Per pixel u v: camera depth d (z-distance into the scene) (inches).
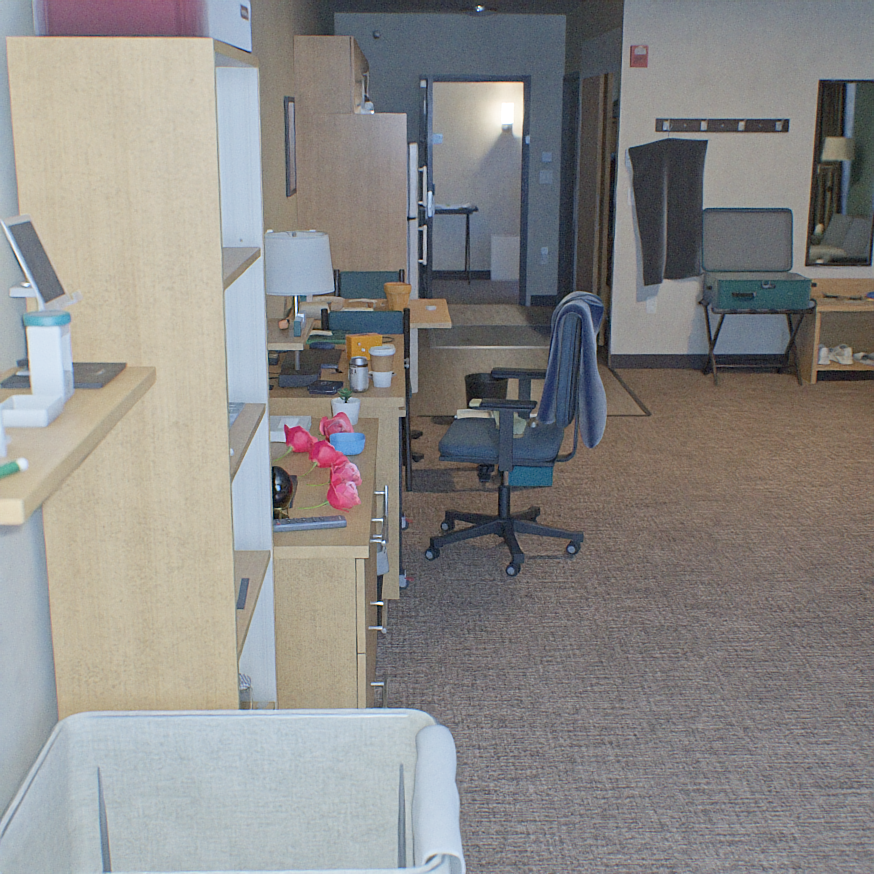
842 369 320.96
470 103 509.90
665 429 272.75
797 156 327.07
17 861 66.32
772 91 322.79
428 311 246.56
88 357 75.03
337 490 114.87
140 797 78.10
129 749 77.13
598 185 365.25
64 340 64.82
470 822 119.72
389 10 416.14
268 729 76.98
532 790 125.49
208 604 79.16
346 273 274.67
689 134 324.85
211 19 74.27
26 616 76.50
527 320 420.81
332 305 244.89
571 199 442.87
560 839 116.95
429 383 319.38
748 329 338.09
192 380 75.57
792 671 152.92
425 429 271.84
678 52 319.68
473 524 208.04
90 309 74.32
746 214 329.56
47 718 80.93
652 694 146.62
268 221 215.23
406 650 158.49
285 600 107.09
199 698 80.74
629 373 333.14
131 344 74.92
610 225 369.07
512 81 435.51
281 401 167.77
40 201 72.68
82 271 73.76
